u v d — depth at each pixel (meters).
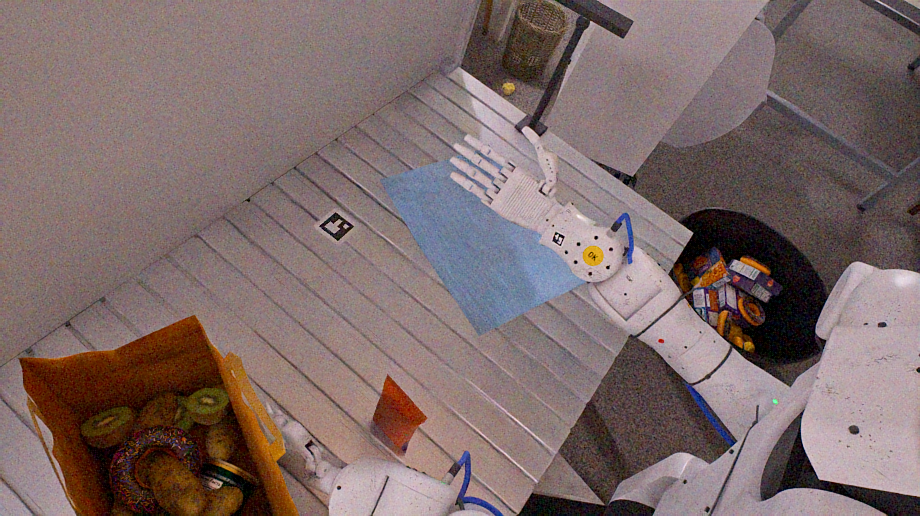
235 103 0.869
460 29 1.330
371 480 0.604
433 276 1.075
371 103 1.231
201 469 0.756
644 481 0.794
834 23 3.659
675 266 2.080
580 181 1.304
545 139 1.354
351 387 0.923
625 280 0.808
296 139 1.078
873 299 0.547
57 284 0.808
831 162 2.819
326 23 0.925
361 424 0.895
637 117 2.074
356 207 1.119
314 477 0.637
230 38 0.775
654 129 2.089
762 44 1.757
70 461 0.609
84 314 0.888
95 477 0.705
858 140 2.983
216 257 0.992
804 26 3.540
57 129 0.649
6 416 0.789
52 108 0.627
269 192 1.091
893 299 0.535
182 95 0.771
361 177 1.162
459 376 0.990
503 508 0.876
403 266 1.071
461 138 1.290
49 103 0.620
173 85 0.746
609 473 1.694
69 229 0.760
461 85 1.390
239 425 0.845
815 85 3.185
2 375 0.816
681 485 0.698
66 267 0.801
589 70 1.995
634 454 1.745
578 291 1.134
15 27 0.542
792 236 2.455
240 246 1.014
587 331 1.088
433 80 1.375
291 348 0.935
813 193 2.651
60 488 0.759
